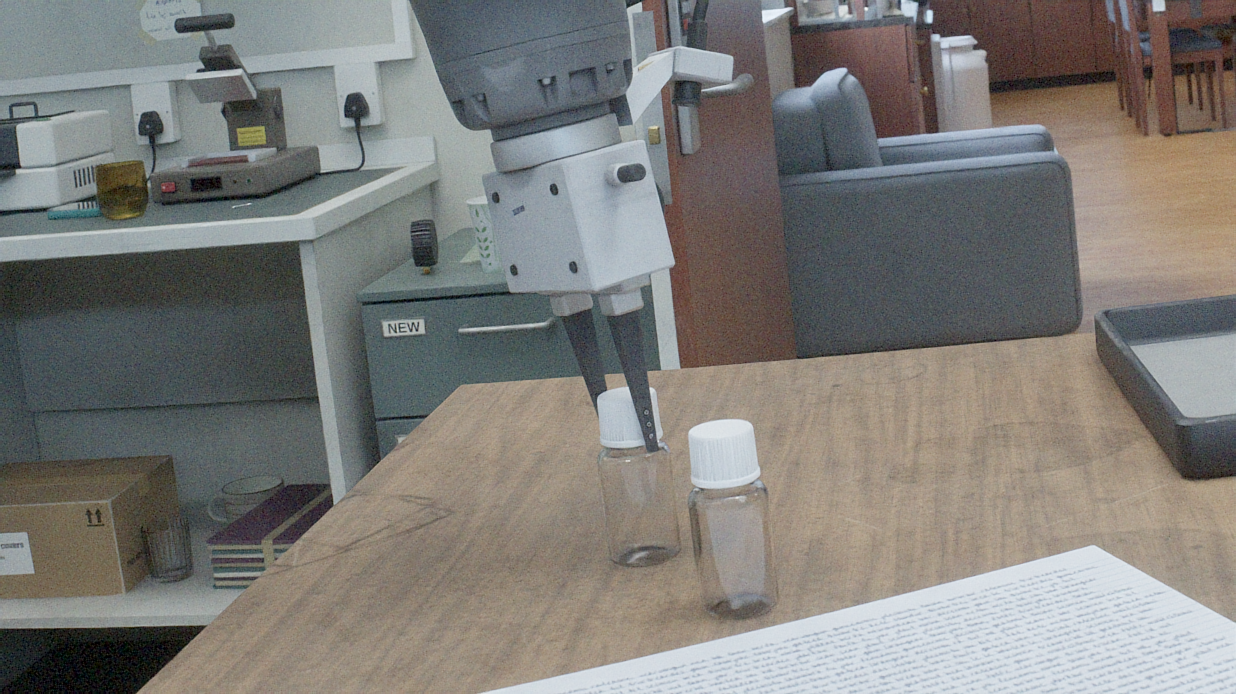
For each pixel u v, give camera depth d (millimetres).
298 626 813
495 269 2510
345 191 2656
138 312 3004
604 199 841
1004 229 4288
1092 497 919
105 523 2556
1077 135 9511
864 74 6162
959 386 1179
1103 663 702
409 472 1074
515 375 2444
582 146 858
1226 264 5638
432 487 1038
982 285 4296
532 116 846
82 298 3004
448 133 3014
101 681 2816
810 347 4311
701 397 1211
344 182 2784
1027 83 12485
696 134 1984
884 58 6159
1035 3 12393
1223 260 5708
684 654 751
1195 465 926
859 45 6158
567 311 897
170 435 3042
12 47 3019
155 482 2732
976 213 4286
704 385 1245
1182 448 929
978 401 1136
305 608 838
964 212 4286
